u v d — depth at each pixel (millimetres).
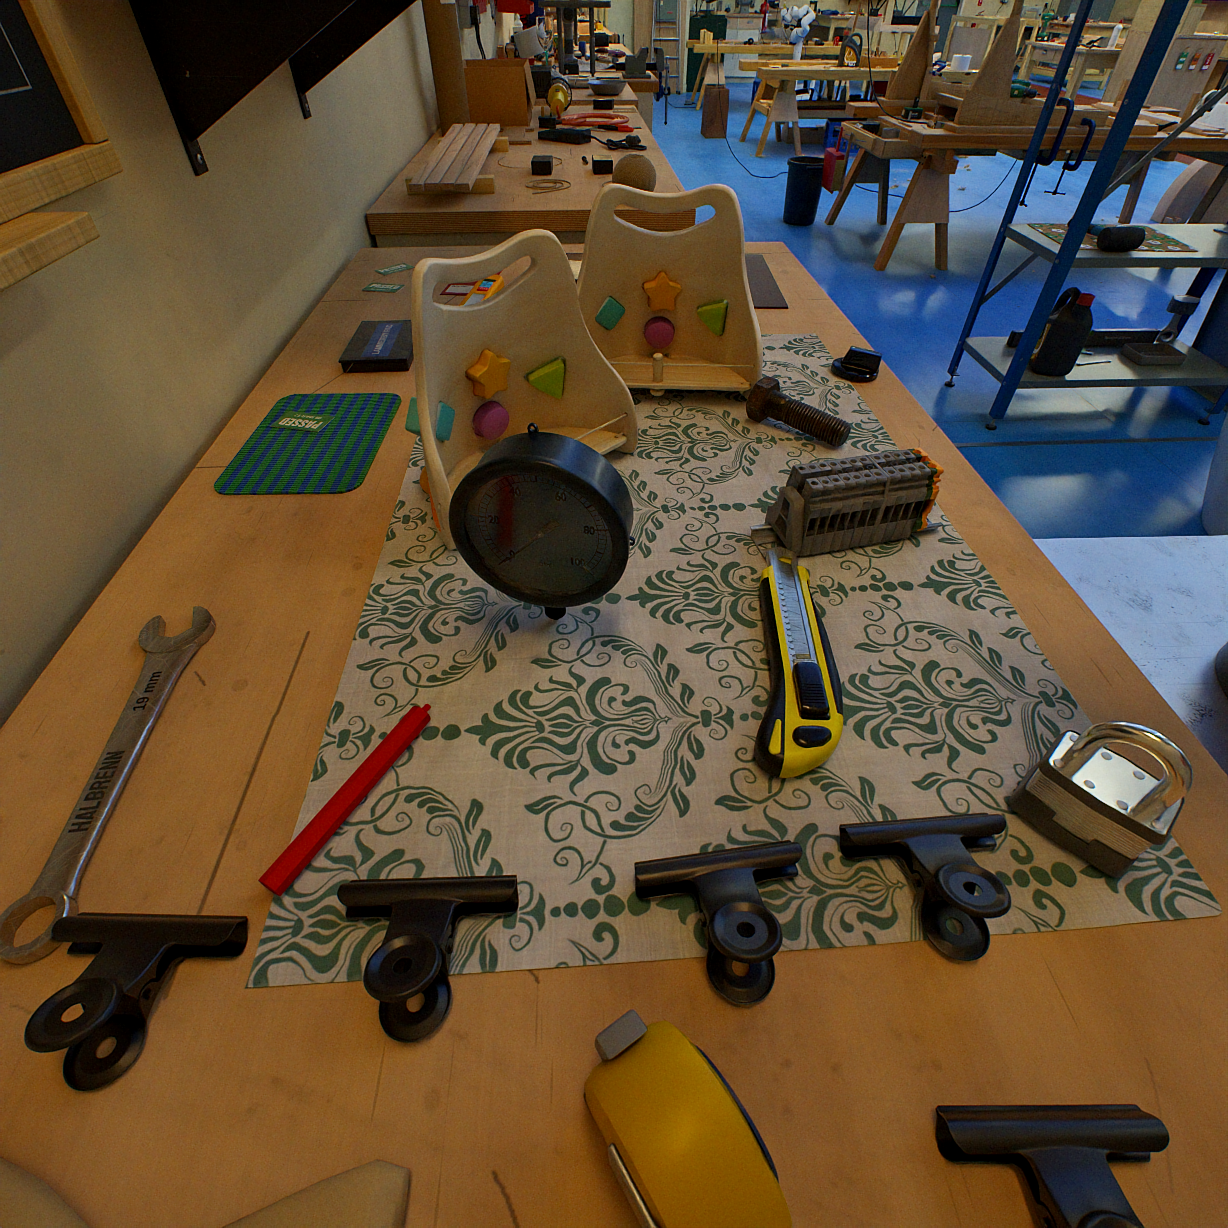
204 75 559
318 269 888
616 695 377
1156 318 3212
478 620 421
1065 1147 219
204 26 537
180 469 565
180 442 567
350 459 557
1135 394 2602
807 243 4071
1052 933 284
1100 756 300
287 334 786
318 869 302
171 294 561
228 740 354
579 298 592
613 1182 224
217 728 360
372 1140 232
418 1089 243
